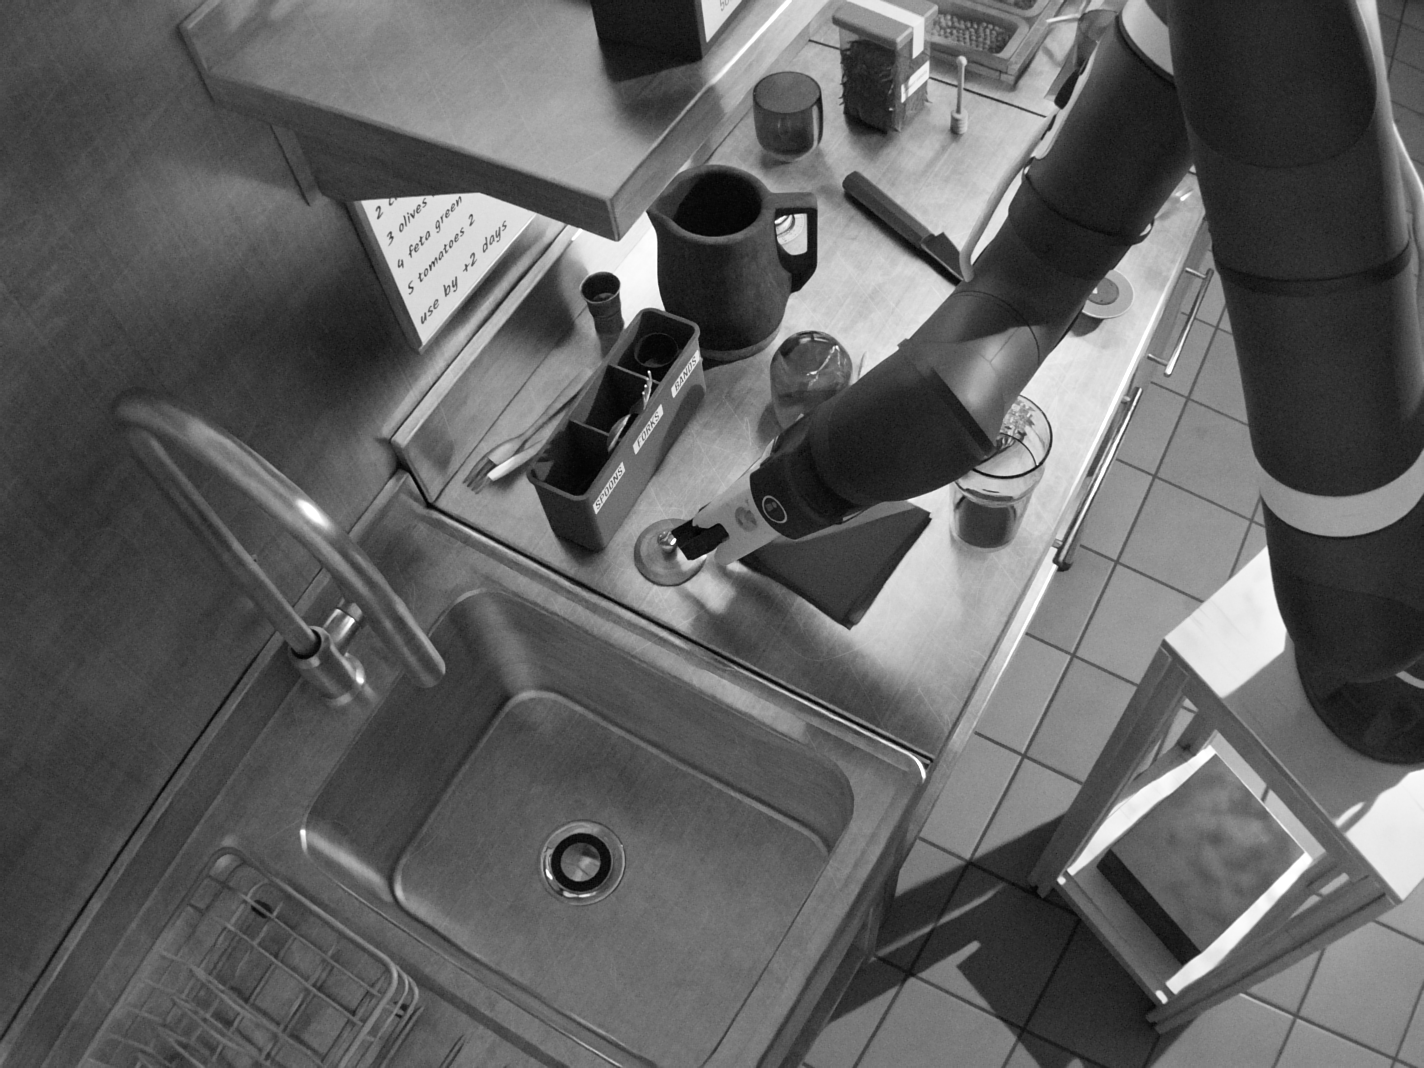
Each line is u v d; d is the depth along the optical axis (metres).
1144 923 1.651
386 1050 0.921
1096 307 1.219
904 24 1.274
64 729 0.863
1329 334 0.540
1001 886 1.848
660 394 1.126
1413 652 0.682
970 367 0.799
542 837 1.231
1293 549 0.655
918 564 1.118
